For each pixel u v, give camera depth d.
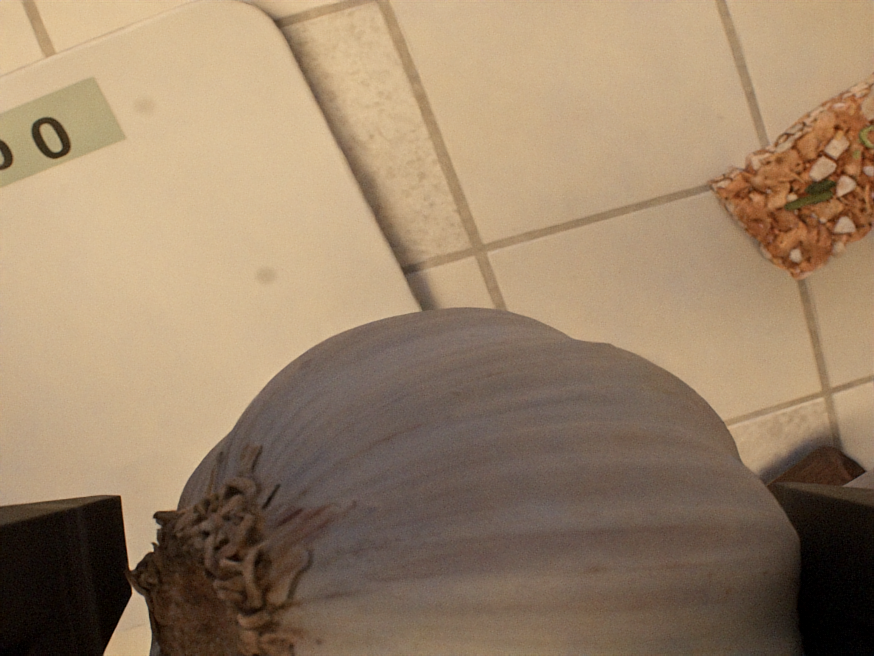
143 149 0.371
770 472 0.459
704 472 0.077
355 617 0.073
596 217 0.414
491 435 0.078
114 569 0.098
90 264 0.383
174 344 0.397
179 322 0.394
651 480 0.074
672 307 0.428
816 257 0.412
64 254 0.381
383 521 0.074
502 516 0.071
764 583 0.075
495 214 0.409
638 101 0.398
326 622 0.075
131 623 0.437
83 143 0.368
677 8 0.387
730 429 0.449
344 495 0.079
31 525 0.083
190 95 0.366
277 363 0.402
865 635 0.080
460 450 0.077
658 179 0.409
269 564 0.080
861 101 0.392
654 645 0.070
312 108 0.371
